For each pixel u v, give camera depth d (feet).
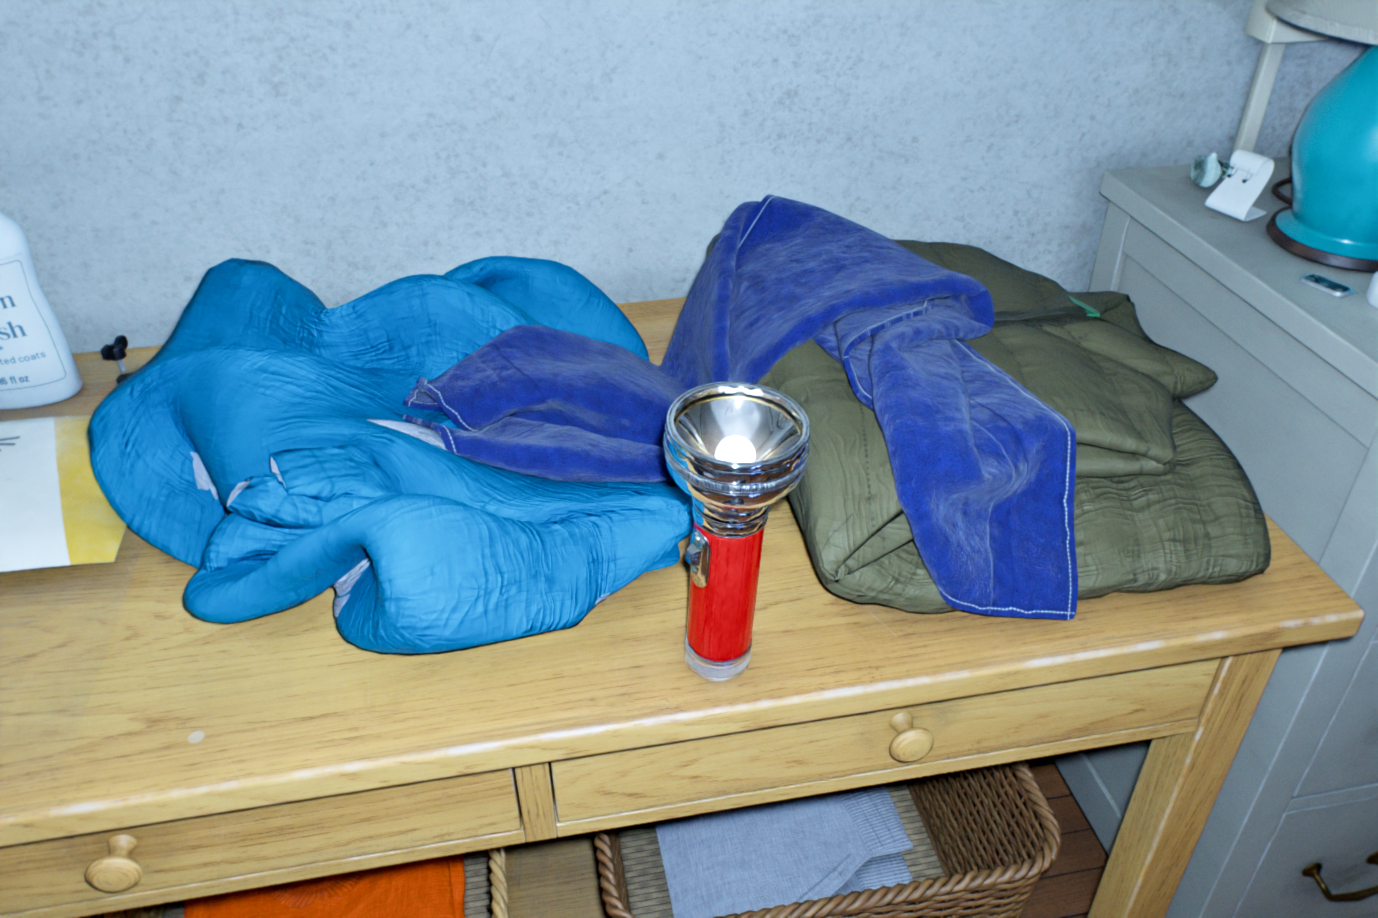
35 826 1.980
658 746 2.354
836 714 2.233
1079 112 3.671
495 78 3.244
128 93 3.076
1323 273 3.033
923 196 3.741
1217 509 2.458
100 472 2.520
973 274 3.058
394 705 2.175
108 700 2.190
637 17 3.221
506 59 3.219
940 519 2.238
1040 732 2.590
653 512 2.393
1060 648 2.296
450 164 3.366
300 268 3.465
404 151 3.316
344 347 2.596
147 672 2.253
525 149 3.384
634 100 3.361
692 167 3.522
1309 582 2.462
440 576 2.031
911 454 2.219
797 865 3.920
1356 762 3.338
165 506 2.561
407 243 3.485
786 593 2.441
